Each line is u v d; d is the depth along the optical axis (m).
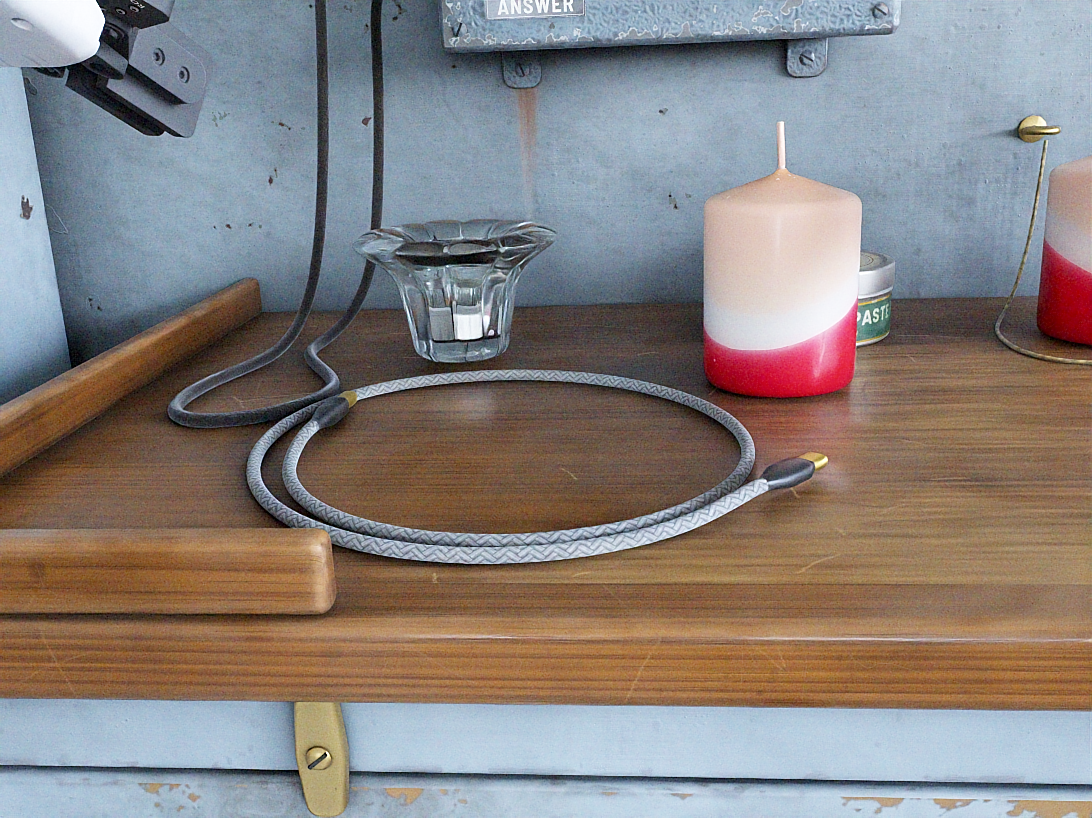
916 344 0.582
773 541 0.349
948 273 0.696
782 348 0.486
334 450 0.452
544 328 0.653
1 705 0.347
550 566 0.337
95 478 0.430
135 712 0.344
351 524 0.364
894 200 0.686
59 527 0.383
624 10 0.554
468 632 0.306
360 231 0.720
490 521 0.373
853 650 0.297
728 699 0.305
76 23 0.294
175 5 0.688
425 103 0.692
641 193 0.697
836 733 0.325
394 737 0.338
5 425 0.434
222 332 0.656
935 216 0.686
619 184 0.697
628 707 0.328
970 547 0.339
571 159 0.695
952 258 0.693
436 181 0.706
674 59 0.672
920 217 0.687
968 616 0.297
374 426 0.481
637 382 0.512
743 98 0.675
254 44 0.691
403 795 0.344
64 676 0.321
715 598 0.313
